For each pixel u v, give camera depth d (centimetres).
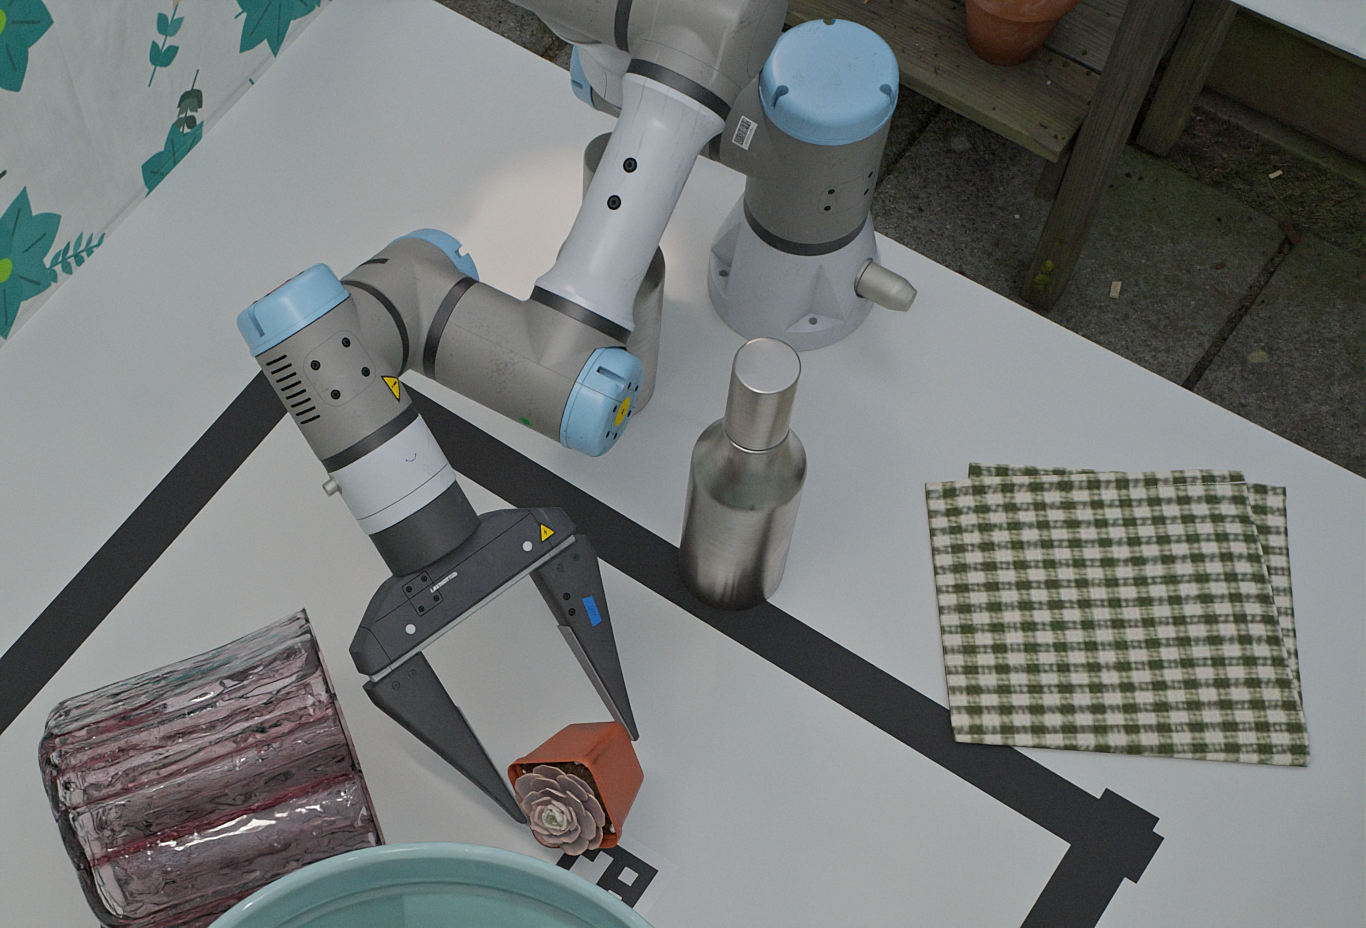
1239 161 237.0
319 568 126.0
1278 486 127.4
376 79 143.6
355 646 103.0
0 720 121.6
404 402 99.8
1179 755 119.2
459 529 101.5
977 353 132.6
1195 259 230.6
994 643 122.4
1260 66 232.0
